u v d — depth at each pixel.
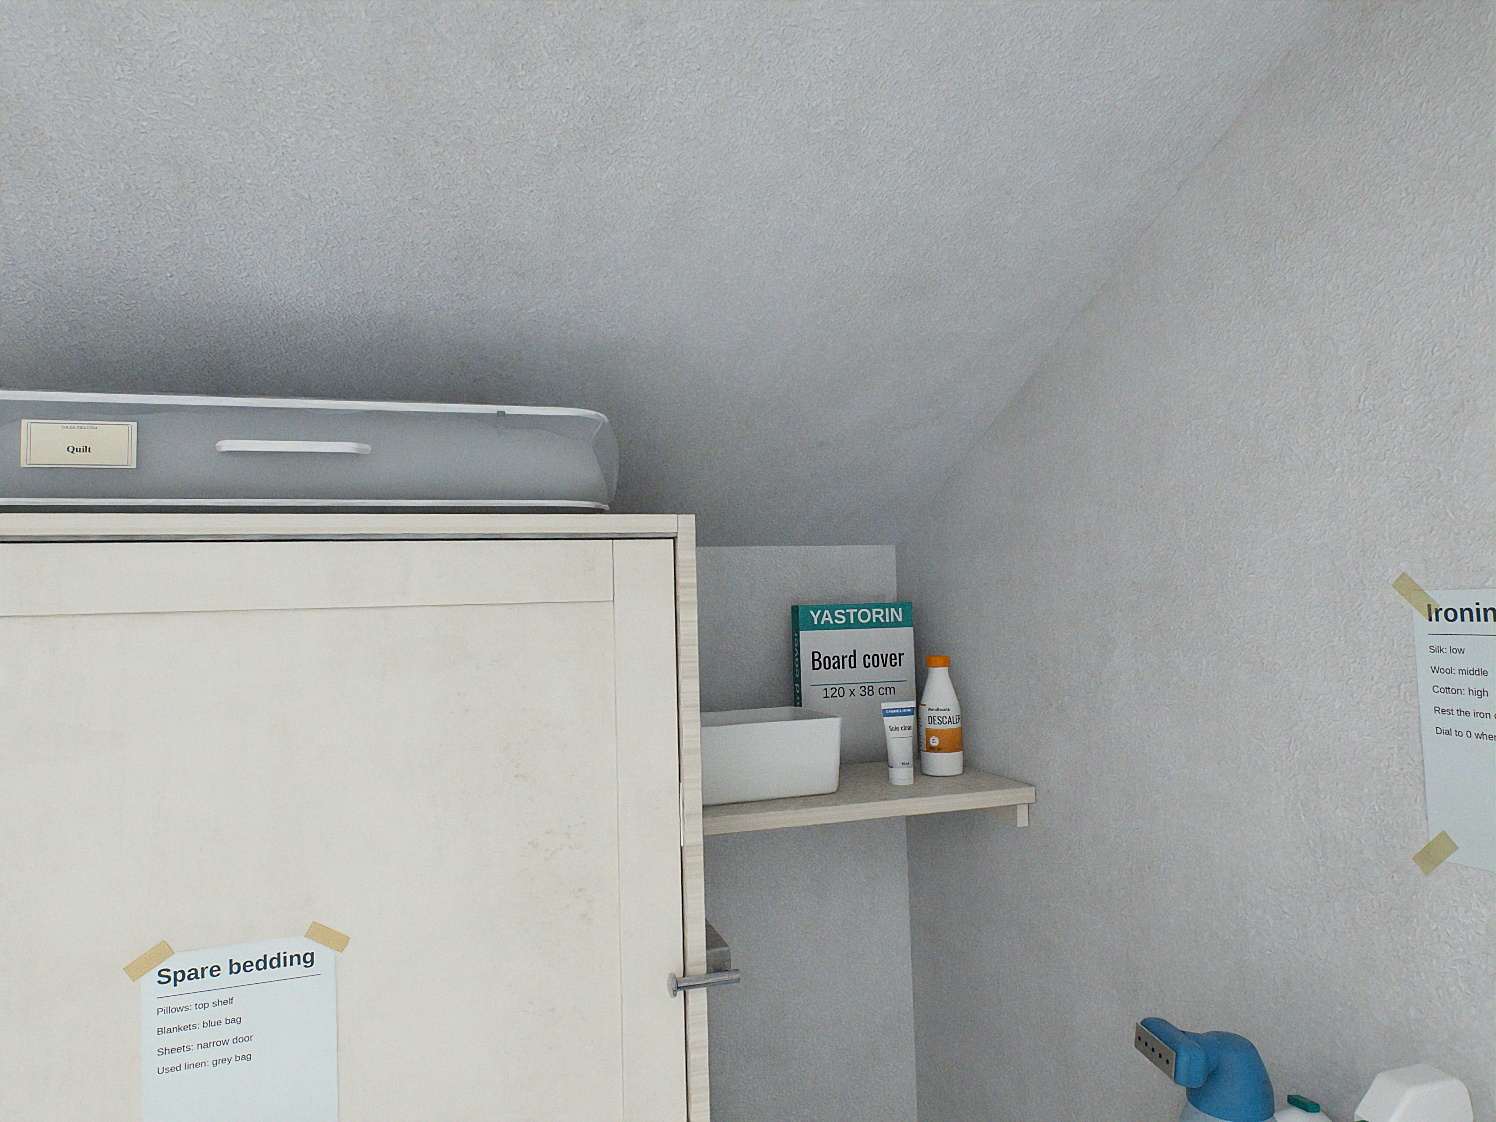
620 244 0.960
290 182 0.839
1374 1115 0.645
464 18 0.733
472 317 1.021
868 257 1.028
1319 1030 0.850
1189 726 0.999
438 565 0.869
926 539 1.559
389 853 0.846
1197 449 0.985
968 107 0.874
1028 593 1.280
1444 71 0.735
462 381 1.111
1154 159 0.964
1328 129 0.834
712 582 1.571
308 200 0.858
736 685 1.570
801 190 0.932
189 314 0.958
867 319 1.120
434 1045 0.845
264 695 0.826
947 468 1.460
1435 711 0.745
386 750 0.851
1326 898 0.842
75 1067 0.767
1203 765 0.981
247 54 0.732
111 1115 0.772
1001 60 0.835
